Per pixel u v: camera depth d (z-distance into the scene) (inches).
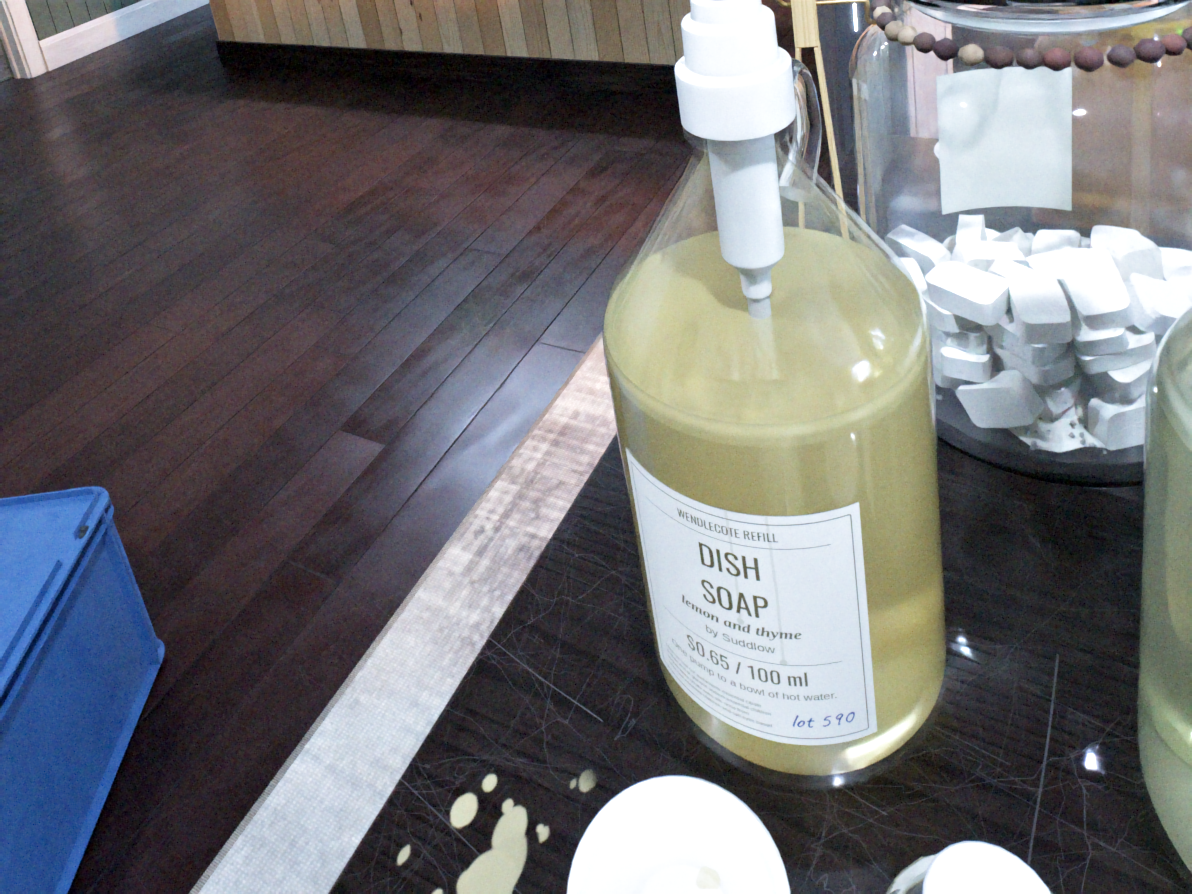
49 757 48.24
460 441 73.06
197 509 70.65
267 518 68.75
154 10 206.31
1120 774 14.77
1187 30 17.54
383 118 136.72
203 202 119.82
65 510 55.17
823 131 111.88
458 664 55.63
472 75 144.86
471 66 144.35
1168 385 12.00
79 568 52.28
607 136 119.66
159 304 98.58
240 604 62.14
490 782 16.08
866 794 15.05
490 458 70.90
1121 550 18.29
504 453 71.16
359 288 95.54
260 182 122.78
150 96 162.14
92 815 50.38
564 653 18.08
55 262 110.85
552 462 69.31
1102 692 15.93
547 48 136.93
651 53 128.64
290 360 86.08
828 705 14.28
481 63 143.17
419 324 88.20
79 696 51.29
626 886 14.08
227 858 47.78
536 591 19.44
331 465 72.79
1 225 122.70
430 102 139.71
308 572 63.70
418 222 106.40
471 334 85.54
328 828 48.32
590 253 95.01
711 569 14.04
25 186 133.61
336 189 117.44
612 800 14.76
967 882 9.29
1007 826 14.36
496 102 135.79
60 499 56.09
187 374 86.50
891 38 20.17
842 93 73.04
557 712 17.04
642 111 125.12
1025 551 18.58
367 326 89.18
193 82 165.67
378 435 75.09
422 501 67.99
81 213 122.36
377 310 91.40
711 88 13.34
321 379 82.81
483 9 140.31
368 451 73.59
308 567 64.09
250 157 130.92
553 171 112.96
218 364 87.20
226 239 109.65
